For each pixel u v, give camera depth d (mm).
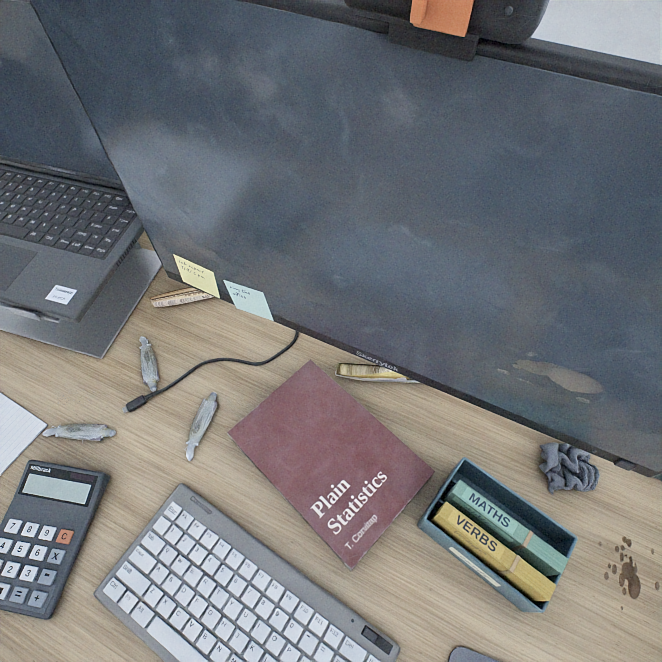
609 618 490
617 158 205
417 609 496
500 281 297
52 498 545
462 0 168
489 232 270
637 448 377
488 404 431
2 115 630
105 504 557
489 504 479
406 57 212
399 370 458
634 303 263
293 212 336
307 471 549
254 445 567
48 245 593
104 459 587
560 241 253
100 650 479
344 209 310
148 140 346
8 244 594
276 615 479
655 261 236
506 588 471
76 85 333
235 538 524
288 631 472
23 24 542
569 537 495
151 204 419
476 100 213
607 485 565
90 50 299
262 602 486
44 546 519
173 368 657
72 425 601
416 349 410
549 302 293
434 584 509
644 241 230
